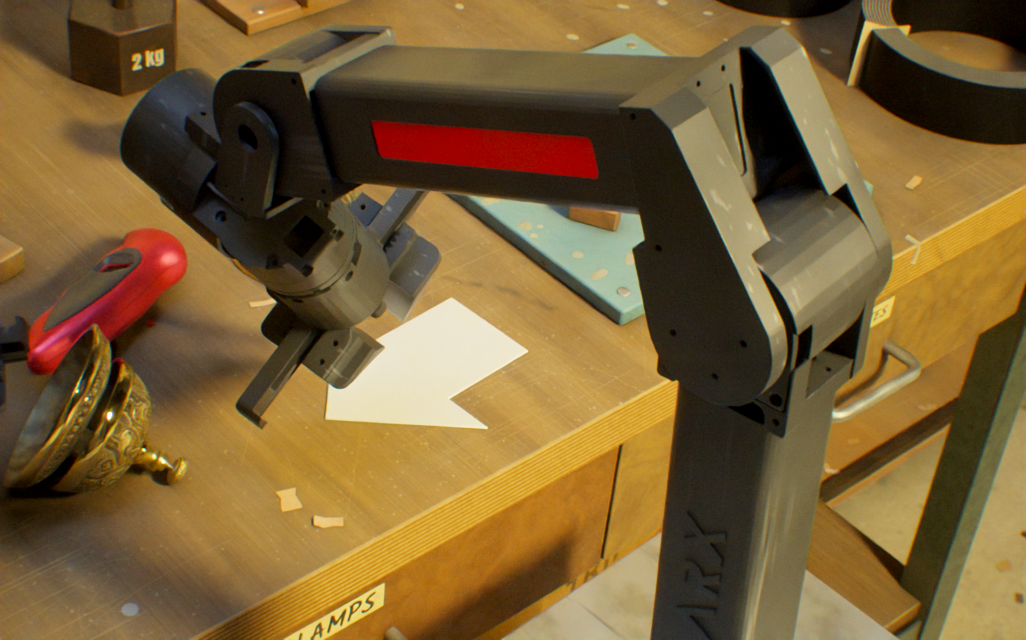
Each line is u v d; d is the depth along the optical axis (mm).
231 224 878
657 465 1271
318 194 815
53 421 1006
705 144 654
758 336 661
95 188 1247
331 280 905
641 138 655
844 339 719
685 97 657
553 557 1241
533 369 1142
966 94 1367
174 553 997
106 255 1147
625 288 1192
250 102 815
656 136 650
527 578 1232
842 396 1415
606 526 1275
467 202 1262
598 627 1054
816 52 1473
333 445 1074
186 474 1045
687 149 648
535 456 1086
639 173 664
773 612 781
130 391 996
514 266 1221
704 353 683
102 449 983
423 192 991
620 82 696
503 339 1160
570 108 696
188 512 1022
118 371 1036
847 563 1838
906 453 2246
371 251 937
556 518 1215
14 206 1224
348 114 783
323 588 1009
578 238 1231
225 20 1431
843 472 2184
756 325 659
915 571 1795
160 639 951
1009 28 1501
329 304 928
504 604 1230
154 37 1322
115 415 984
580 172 708
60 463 984
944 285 1433
